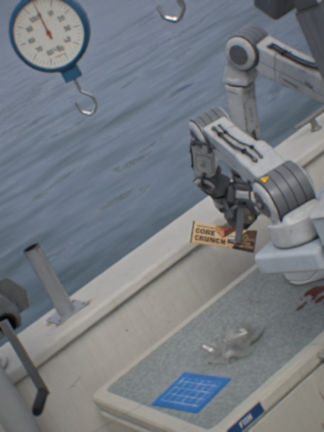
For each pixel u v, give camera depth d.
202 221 2.961
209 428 2.171
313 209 1.874
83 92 2.120
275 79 2.278
